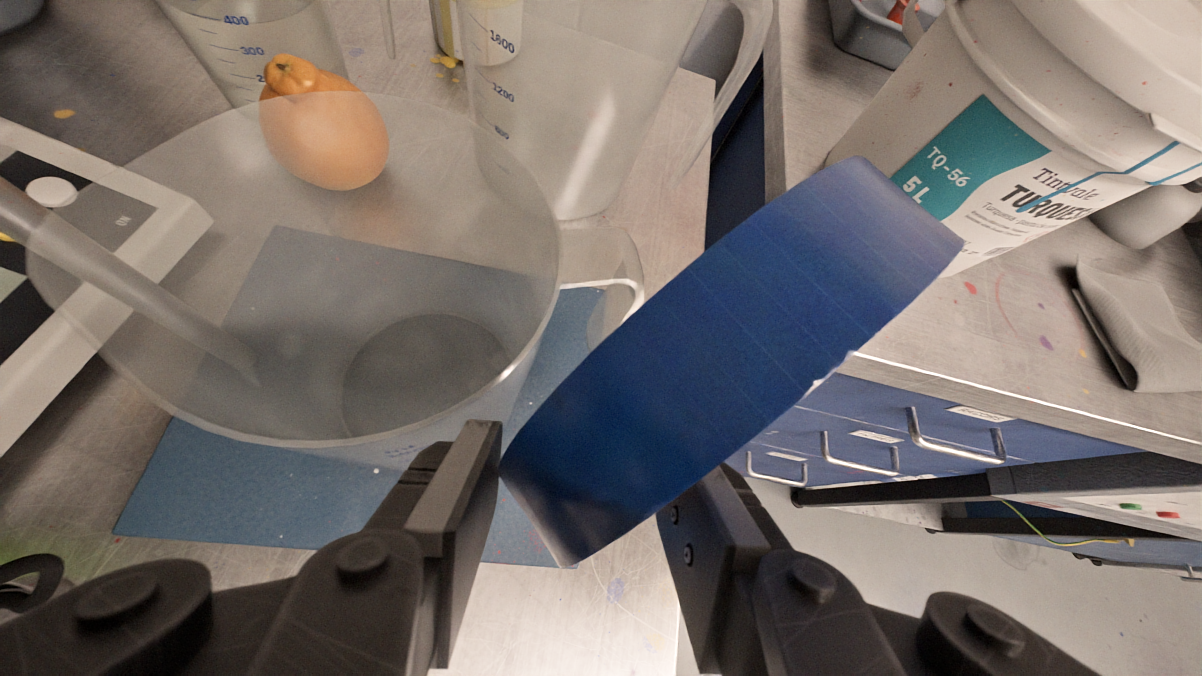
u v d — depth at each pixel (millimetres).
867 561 1219
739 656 54
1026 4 244
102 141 270
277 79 230
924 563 1258
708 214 889
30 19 287
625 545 248
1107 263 492
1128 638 1321
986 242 346
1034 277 447
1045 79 252
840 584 52
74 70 284
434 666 58
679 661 1009
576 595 232
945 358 370
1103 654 1279
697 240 356
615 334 62
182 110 291
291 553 210
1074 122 254
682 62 823
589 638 226
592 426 65
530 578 230
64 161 220
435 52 370
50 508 196
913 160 331
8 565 143
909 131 329
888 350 358
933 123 312
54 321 199
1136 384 411
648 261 335
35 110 267
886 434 630
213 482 209
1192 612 1417
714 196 878
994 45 267
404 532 51
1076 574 1368
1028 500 720
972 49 273
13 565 144
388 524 59
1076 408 384
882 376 376
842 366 371
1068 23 232
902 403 515
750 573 59
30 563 148
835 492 1081
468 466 69
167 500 203
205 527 202
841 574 54
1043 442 561
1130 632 1331
